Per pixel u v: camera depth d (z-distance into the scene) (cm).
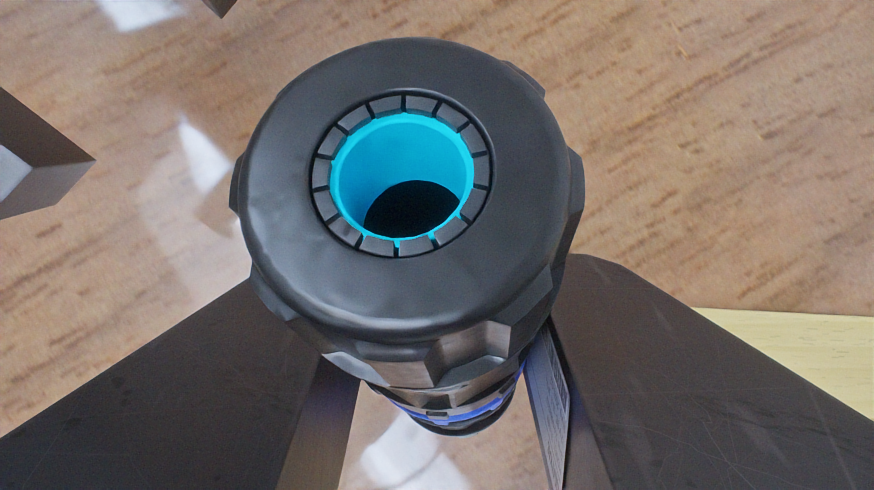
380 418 26.0
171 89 26.3
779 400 6.8
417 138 5.3
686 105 26.7
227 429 6.4
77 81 26.2
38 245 26.0
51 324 25.9
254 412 6.7
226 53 26.4
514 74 5.0
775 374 7.3
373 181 5.8
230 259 26.1
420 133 5.2
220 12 9.8
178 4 26.4
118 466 6.0
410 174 6.0
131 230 26.1
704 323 8.4
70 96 26.2
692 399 6.8
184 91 26.3
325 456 8.0
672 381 7.1
